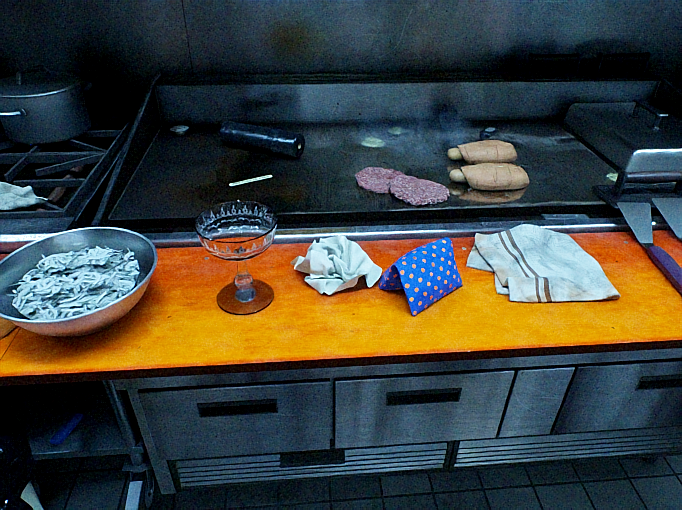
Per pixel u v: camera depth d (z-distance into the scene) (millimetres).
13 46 1444
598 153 1358
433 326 798
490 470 1596
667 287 889
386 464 1410
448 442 1367
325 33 1497
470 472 1589
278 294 858
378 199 1130
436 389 1167
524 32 1544
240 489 1533
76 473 1568
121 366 720
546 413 1257
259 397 1132
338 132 1461
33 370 712
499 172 1166
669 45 1604
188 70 1521
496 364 1138
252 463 1345
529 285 855
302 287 875
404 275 803
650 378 1213
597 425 1304
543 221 1044
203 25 1456
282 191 1155
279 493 1524
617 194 1127
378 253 964
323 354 745
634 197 1131
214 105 1465
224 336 773
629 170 1253
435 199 1116
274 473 1385
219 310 823
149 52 1484
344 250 911
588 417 1281
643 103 1378
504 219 1106
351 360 744
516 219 1108
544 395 1216
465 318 815
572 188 1188
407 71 1580
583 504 1509
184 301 840
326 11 1464
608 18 1544
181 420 1153
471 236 1023
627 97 1561
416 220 1103
